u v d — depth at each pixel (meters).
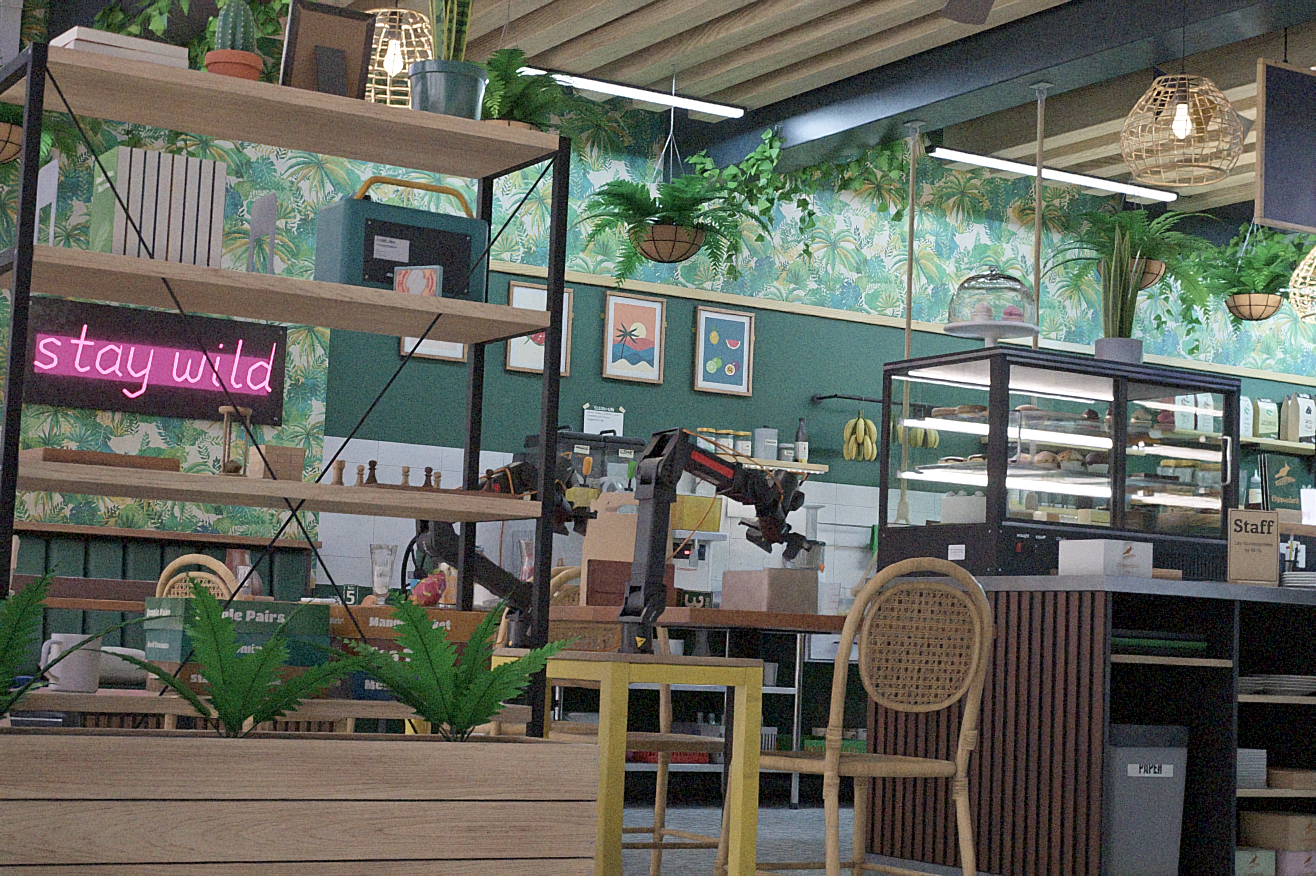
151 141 8.851
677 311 10.103
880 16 7.868
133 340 8.734
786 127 9.244
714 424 10.170
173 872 3.271
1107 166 10.065
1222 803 5.771
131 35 7.513
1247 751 5.852
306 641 3.529
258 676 3.422
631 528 5.032
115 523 8.680
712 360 10.174
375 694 3.870
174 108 3.835
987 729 5.881
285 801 3.370
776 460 10.069
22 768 3.165
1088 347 11.374
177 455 8.828
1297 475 7.032
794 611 4.839
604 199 8.447
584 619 4.766
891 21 7.924
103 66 3.595
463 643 3.961
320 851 3.393
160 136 8.872
